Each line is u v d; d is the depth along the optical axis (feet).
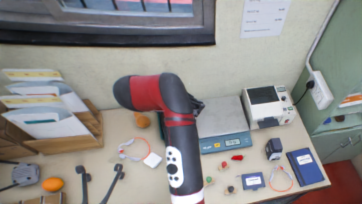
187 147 1.815
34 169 3.382
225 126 4.004
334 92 3.733
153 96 1.775
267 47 3.789
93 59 3.258
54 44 2.938
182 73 3.807
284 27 3.545
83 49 3.111
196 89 4.235
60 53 3.109
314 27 3.717
